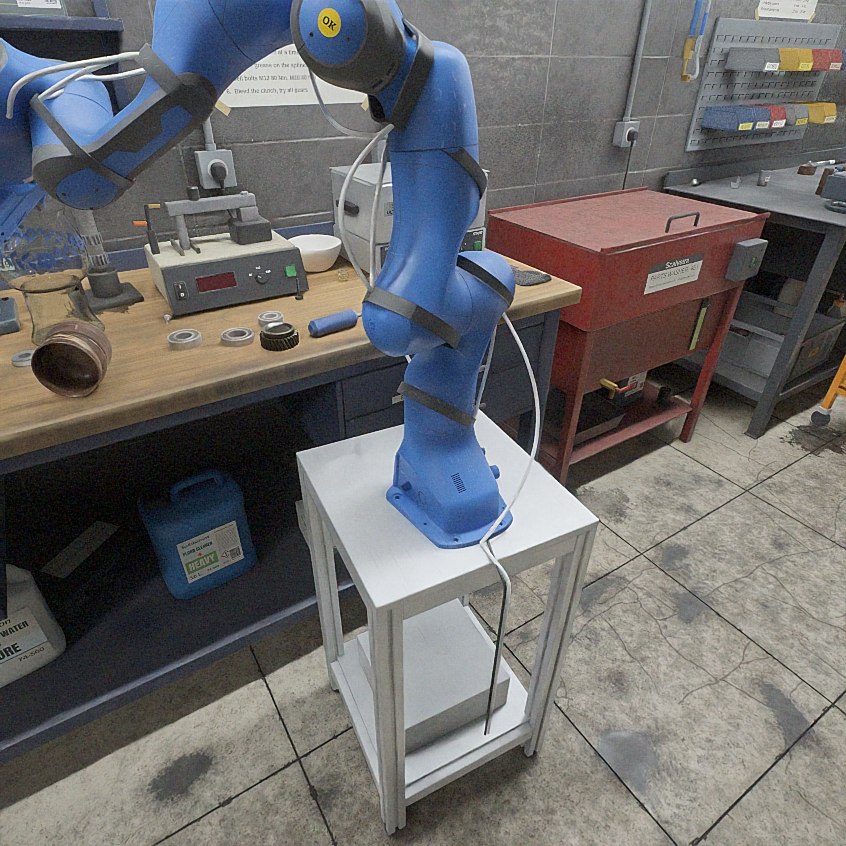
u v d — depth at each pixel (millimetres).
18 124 688
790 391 2359
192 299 1174
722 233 1763
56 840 1158
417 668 1217
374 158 1631
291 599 1428
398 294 684
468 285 740
